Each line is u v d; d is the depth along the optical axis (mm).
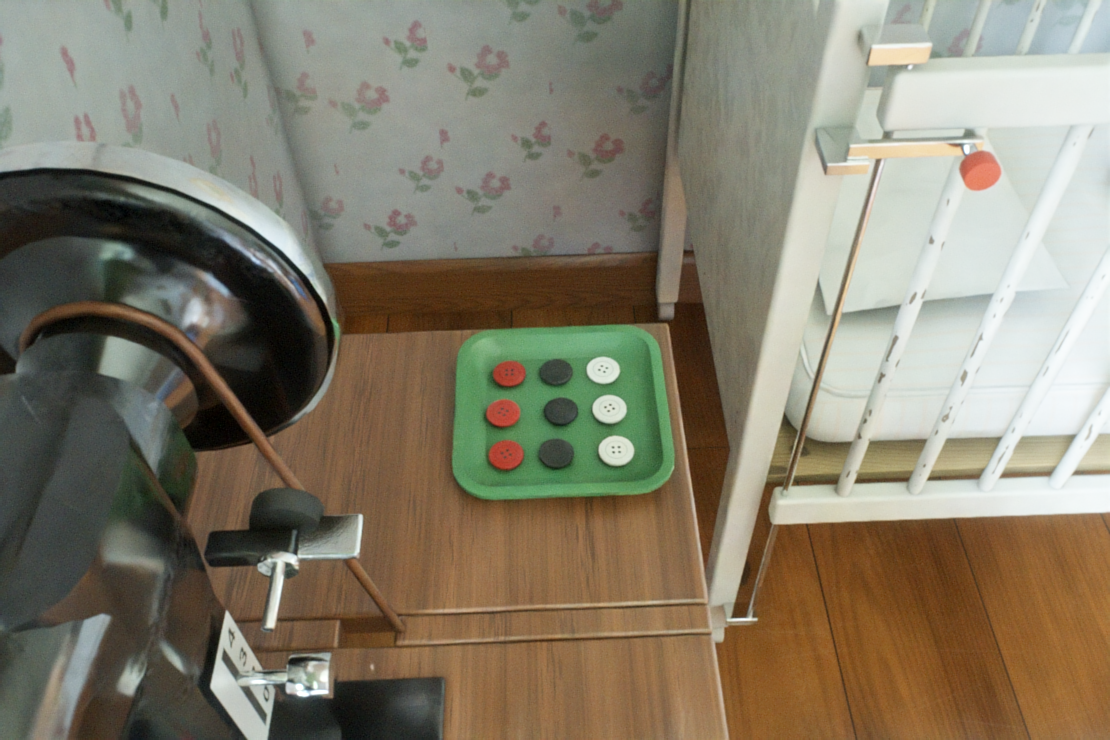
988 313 811
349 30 1348
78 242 336
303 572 559
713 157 1133
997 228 1065
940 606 1362
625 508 583
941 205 718
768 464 1005
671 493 589
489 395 637
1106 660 1307
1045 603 1362
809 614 1357
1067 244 1110
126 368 334
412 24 1344
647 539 569
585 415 625
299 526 373
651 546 566
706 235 1202
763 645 1329
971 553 1415
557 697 508
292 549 363
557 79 1418
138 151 325
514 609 542
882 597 1372
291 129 1468
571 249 1672
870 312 1058
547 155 1520
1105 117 653
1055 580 1384
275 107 1413
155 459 315
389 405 637
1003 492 1009
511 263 1680
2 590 262
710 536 1441
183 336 351
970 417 996
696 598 544
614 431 616
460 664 521
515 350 658
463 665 521
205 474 604
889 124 652
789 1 766
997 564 1402
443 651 526
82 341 331
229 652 365
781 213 776
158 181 321
